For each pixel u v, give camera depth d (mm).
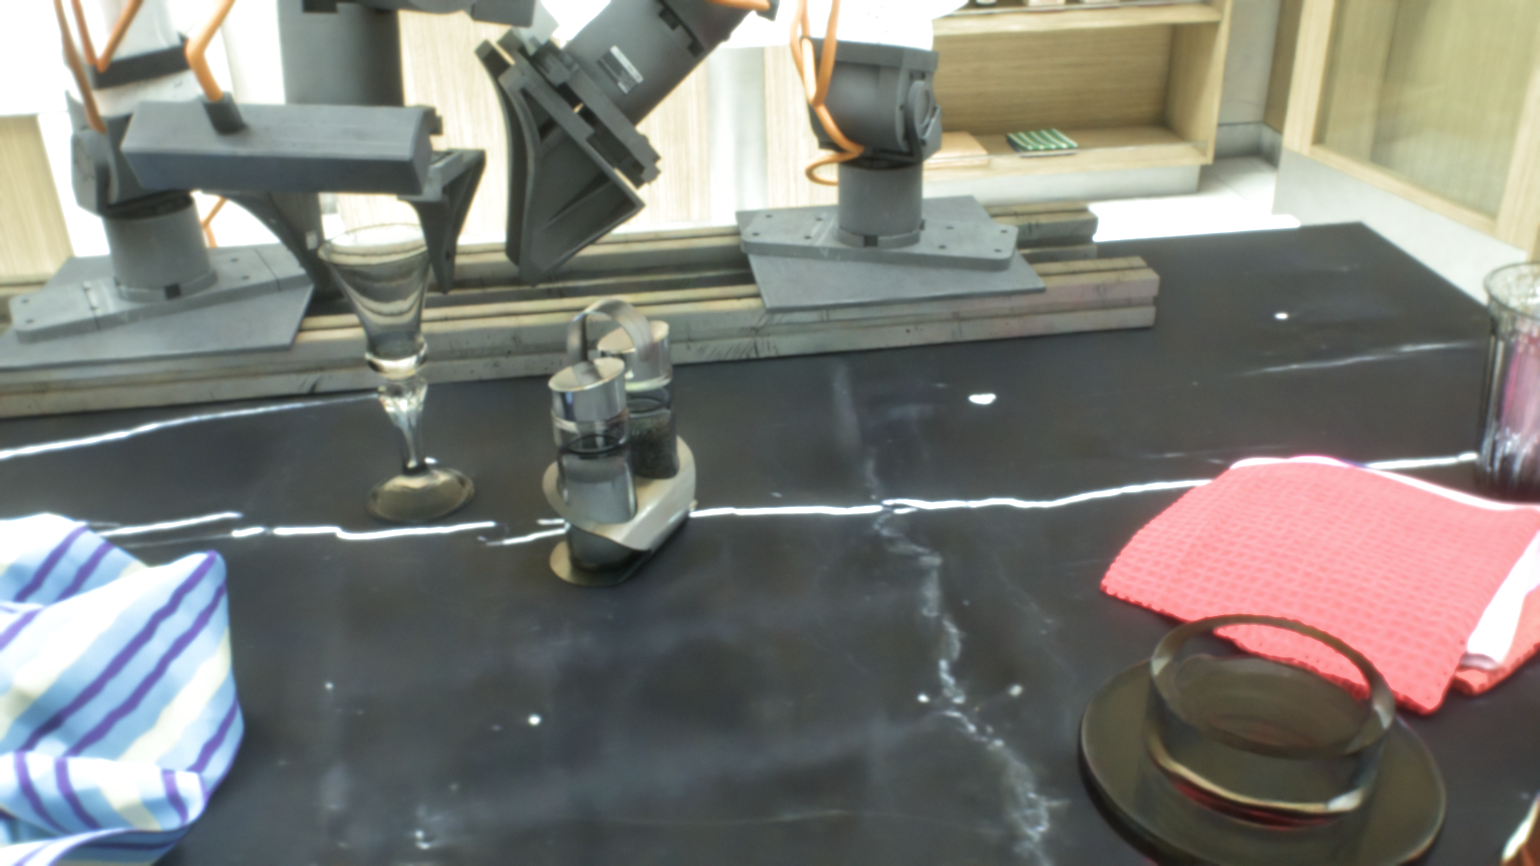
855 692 658
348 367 948
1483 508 736
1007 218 1104
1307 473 775
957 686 660
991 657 679
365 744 634
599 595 733
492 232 3421
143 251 939
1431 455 841
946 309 983
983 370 957
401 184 600
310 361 939
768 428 891
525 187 776
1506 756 609
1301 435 866
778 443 873
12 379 915
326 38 651
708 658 684
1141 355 972
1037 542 767
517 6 649
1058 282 987
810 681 666
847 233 1014
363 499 825
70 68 799
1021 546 764
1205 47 3728
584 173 748
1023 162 3781
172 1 2072
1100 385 933
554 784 608
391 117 597
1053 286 985
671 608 721
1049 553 758
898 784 603
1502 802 585
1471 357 957
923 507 802
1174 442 862
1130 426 882
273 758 627
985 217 1090
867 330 983
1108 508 797
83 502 830
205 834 587
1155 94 4016
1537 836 516
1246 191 3883
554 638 701
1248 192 3875
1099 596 721
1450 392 912
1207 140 3762
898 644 690
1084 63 3947
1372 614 657
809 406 916
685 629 705
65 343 921
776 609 718
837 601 723
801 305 949
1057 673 667
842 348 986
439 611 724
